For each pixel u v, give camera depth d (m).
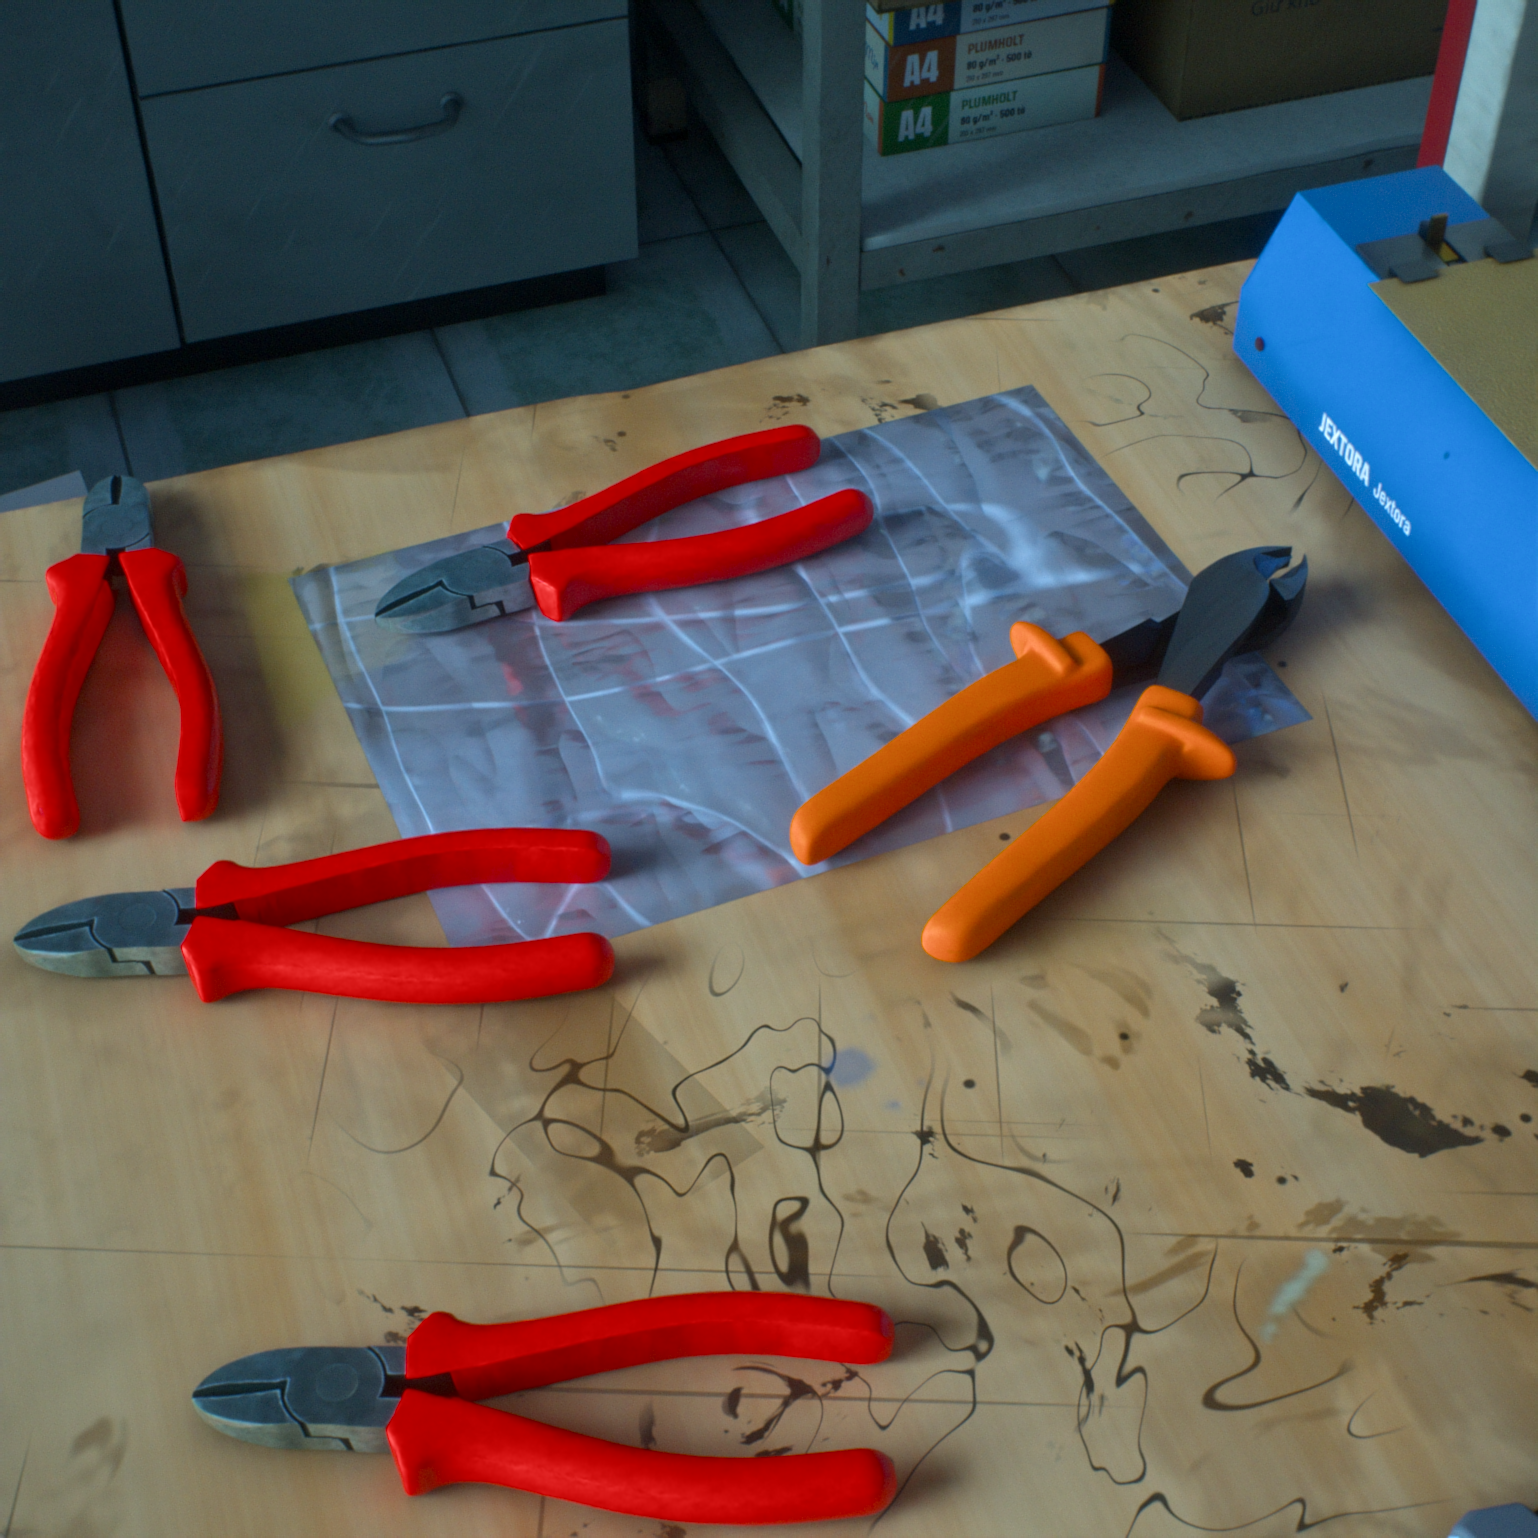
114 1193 0.618
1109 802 0.689
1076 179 2.205
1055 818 0.685
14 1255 0.605
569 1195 0.618
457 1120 0.634
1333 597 0.777
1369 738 0.732
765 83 2.325
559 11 2.118
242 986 0.659
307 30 2.055
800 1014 0.659
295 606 0.775
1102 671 0.729
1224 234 2.471
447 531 0.801
